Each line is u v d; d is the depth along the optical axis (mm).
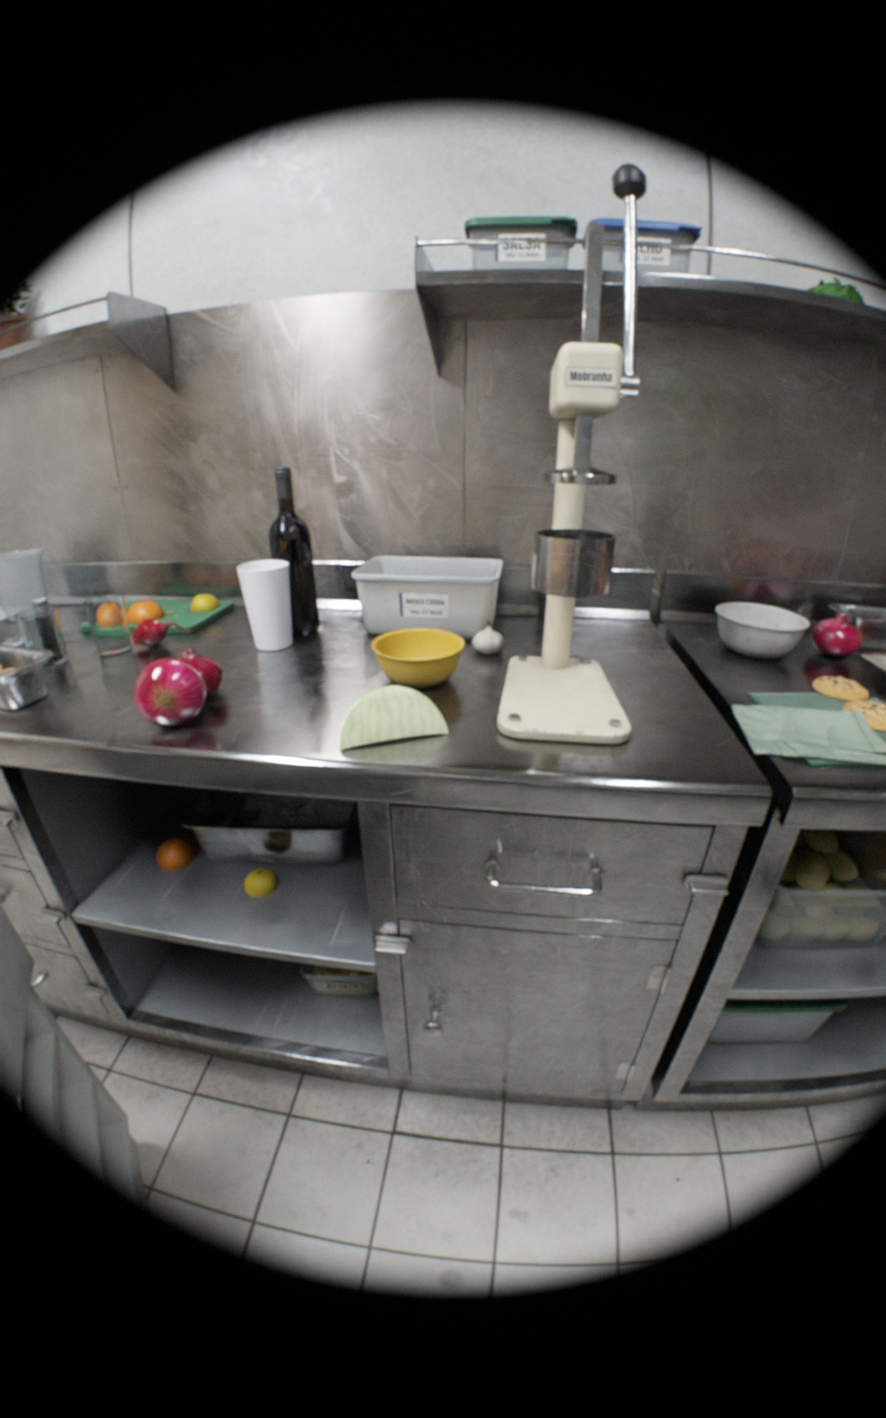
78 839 857
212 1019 988
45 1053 650
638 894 651
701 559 1055
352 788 597
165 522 1148
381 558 1072
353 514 1098
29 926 871
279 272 906
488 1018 802
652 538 1049
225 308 941
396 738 629
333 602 1162
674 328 879
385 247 872
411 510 1080
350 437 1030
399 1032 847
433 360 952
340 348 958
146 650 918
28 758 644
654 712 702
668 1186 841
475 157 786
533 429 987
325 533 1122
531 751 610
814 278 799
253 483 1091
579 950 708
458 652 757
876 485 942
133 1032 1088
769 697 741
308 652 905
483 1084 896
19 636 1007
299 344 961
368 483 1066
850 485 950
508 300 781
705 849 609
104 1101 781
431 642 838
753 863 617
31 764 648
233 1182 844
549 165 780
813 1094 836
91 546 1194
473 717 687
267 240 881
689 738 638
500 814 620
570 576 601
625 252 543
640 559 1070
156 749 613
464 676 812
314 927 839
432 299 778
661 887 642
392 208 840
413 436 1017
